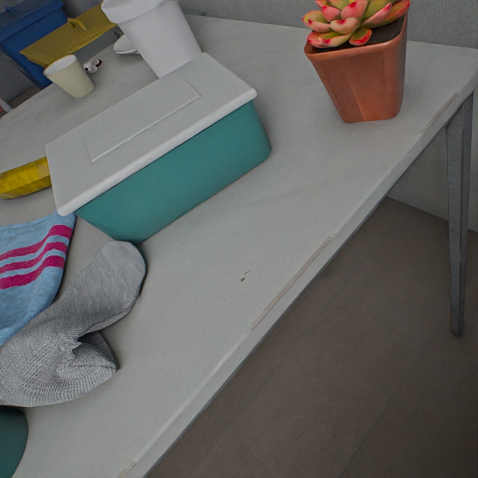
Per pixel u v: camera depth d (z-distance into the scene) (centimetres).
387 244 121.2
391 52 29.9
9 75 293.2
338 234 30.1
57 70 60.0
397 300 108.6
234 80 33.3
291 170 35.7
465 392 89.7
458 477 80.3
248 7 104.8
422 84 38.3
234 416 100.9
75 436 25.1
